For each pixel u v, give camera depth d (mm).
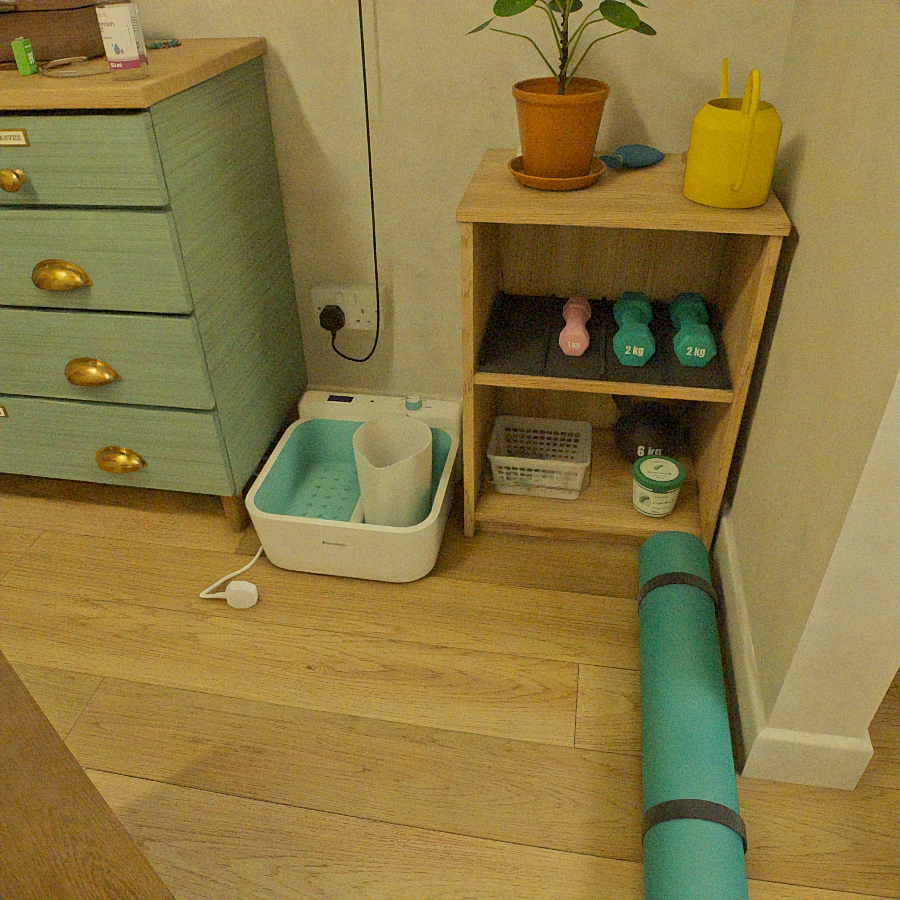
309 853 968
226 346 1283
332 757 1078
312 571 1358
